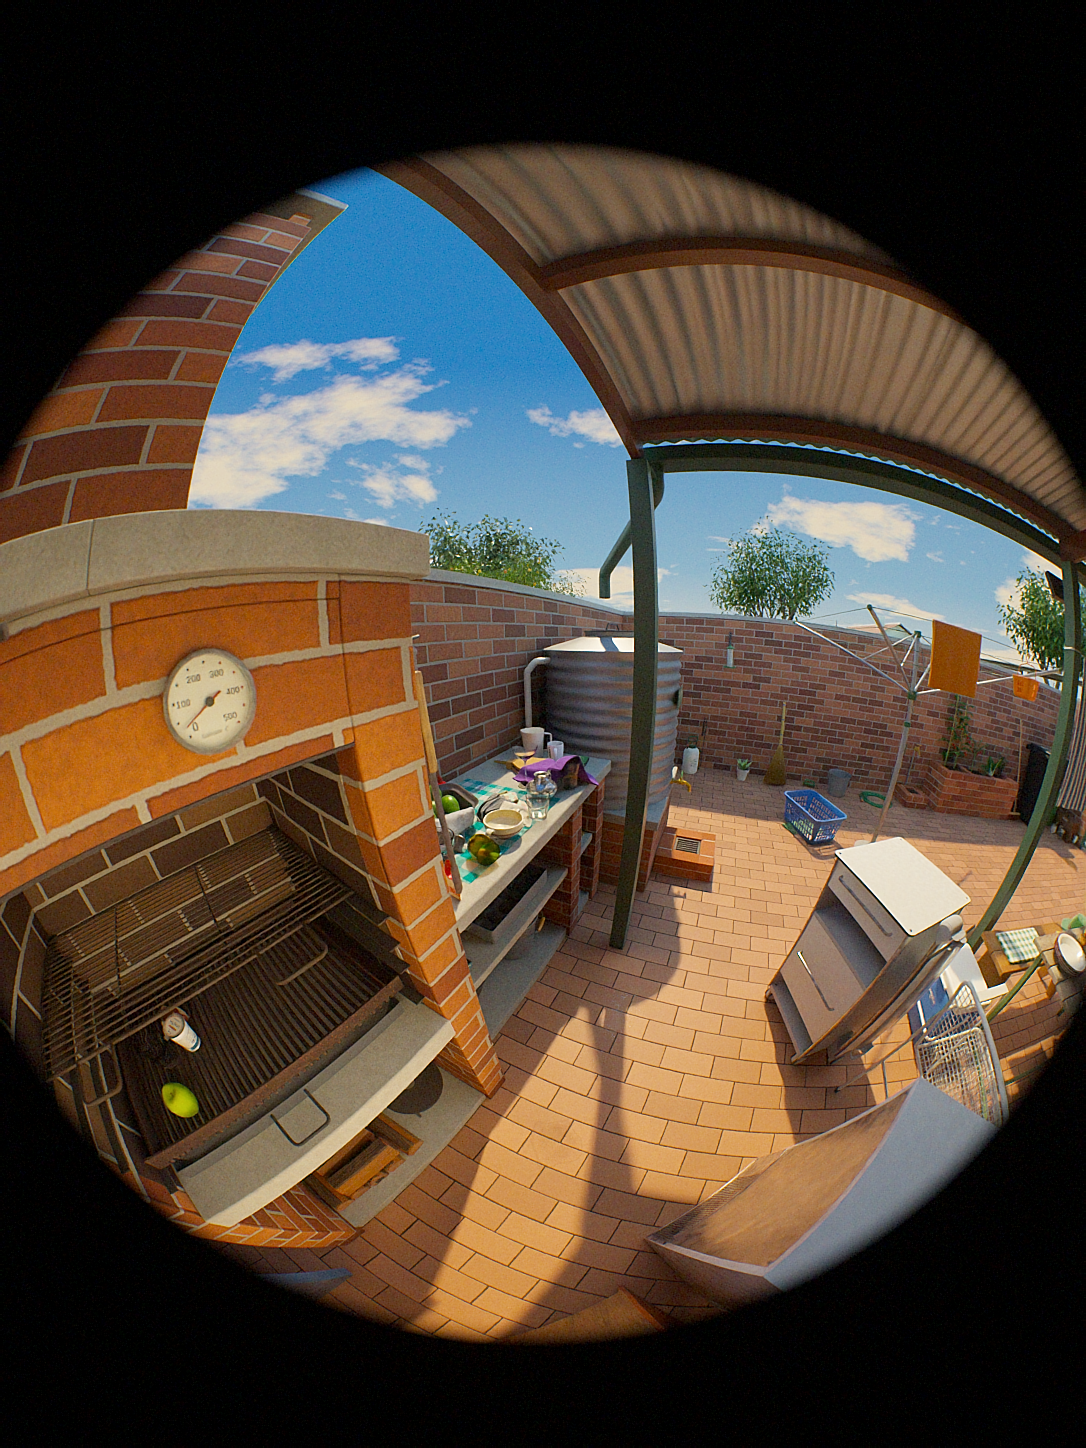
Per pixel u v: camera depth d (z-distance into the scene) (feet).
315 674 1.017
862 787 9.372
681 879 6.692
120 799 0.438
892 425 1.117
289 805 1.932
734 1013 3.450
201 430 0.600
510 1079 2.927
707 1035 3.223
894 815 7.303
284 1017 1.380
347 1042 1.461
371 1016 1.712
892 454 1.388
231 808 2.036
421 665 4.303
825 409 1.517
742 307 0.747
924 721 7.339
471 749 5.491
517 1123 2.307
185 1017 0.966
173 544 0.442
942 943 1.265
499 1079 2.745
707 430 2.455
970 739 5.991
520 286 0.773
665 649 5.705
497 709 6.002
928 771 7.442
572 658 5.865
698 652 11.586
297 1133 0.709
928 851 5.180
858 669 8.568
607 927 5.614
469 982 2.067
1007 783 4.217
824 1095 1.624
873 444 1.463
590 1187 1.409
